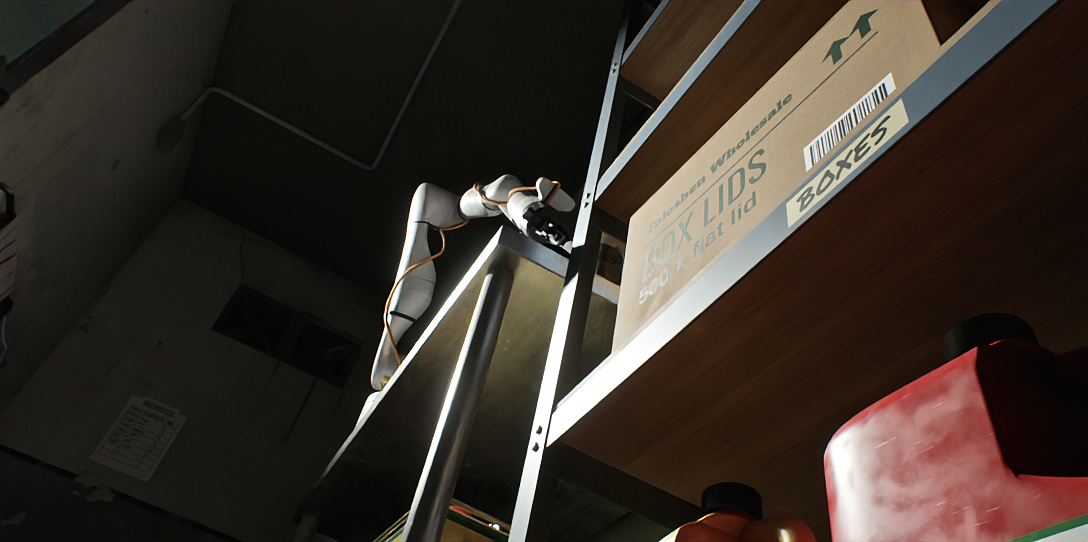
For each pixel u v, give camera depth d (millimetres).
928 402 384
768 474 760
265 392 3137
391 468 1454
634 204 1039
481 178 3124
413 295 1795
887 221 533
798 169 607
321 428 3163
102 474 2668
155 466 2765
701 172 775
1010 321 432
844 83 612
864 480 395
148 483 2722
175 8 2274
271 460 2984
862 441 410
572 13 2578
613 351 740
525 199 1516
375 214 3363
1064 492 303
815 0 813
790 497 780
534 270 1033
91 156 2233
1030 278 545
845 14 673
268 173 3308
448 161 3094
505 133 2954
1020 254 533
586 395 695
